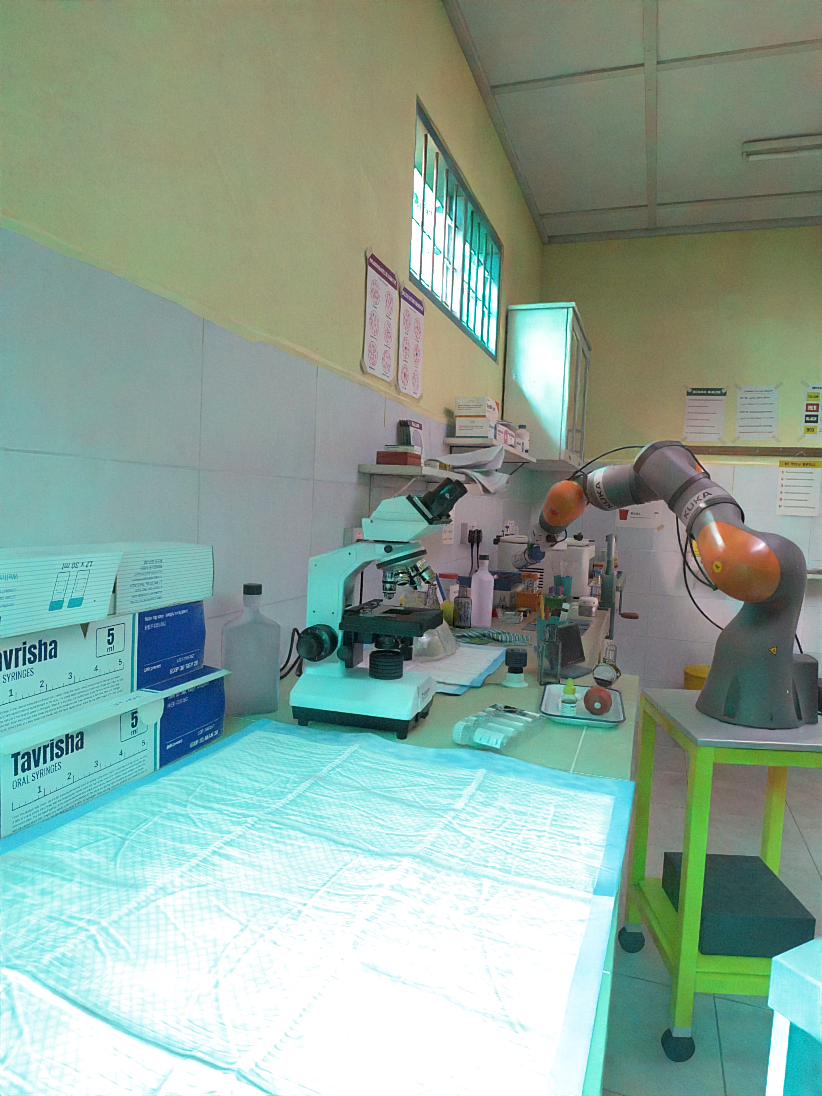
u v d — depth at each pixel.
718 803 2.969
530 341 3.258
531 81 2.605
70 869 0.619
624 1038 1.607
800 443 3.754
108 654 0.810
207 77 1.106
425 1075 0.412
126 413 0.974
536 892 0.613
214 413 1.168
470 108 2.532
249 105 1.220
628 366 4.027
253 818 0.731
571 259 4.104
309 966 0.504
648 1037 1.612
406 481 2.091
